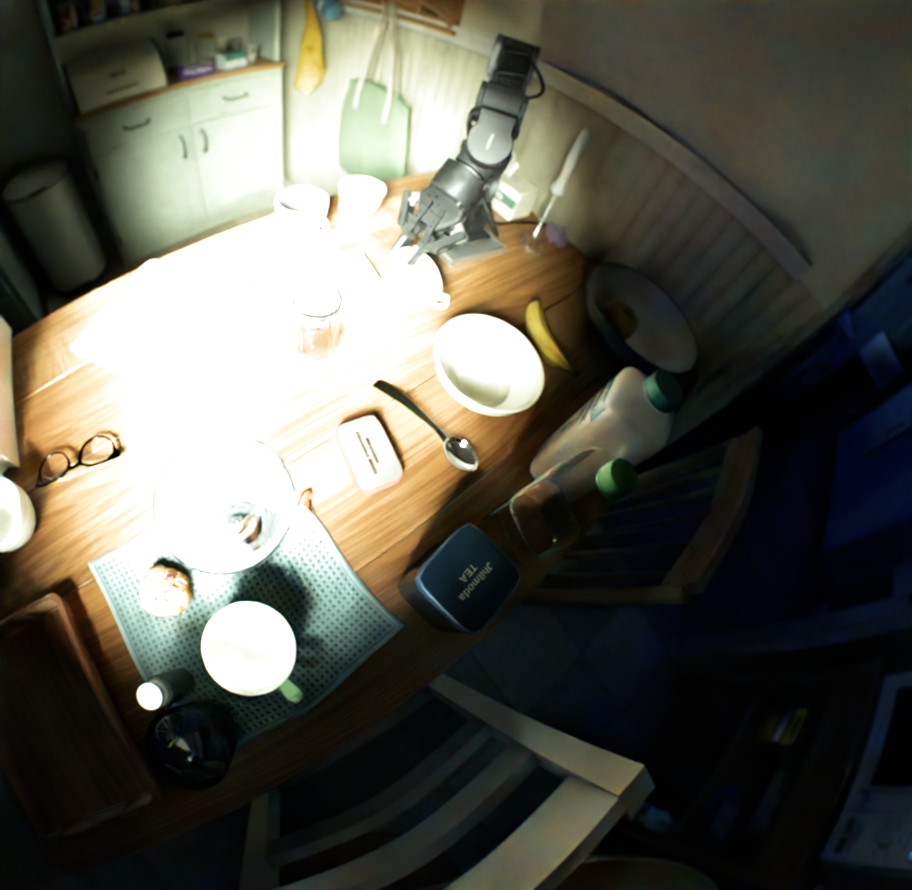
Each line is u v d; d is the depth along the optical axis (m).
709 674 0.927
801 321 0.439
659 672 1.049
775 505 1.410
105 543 0.435
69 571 0.413
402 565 0.463
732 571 1.236
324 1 0.829
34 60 0.839
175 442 0.505
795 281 0.420
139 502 0.464
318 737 0.365
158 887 0.634
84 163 1.348
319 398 0.554
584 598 0.537
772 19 0.190
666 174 0.549
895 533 0.747
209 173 1.508
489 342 0.596
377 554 0.467
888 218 0.204
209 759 0.287
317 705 0.382
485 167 0.445
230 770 0.337
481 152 0.411
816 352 0.904
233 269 0.655
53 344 0.557
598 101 0.563
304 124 1.437
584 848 0.172
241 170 1.598
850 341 0.744
